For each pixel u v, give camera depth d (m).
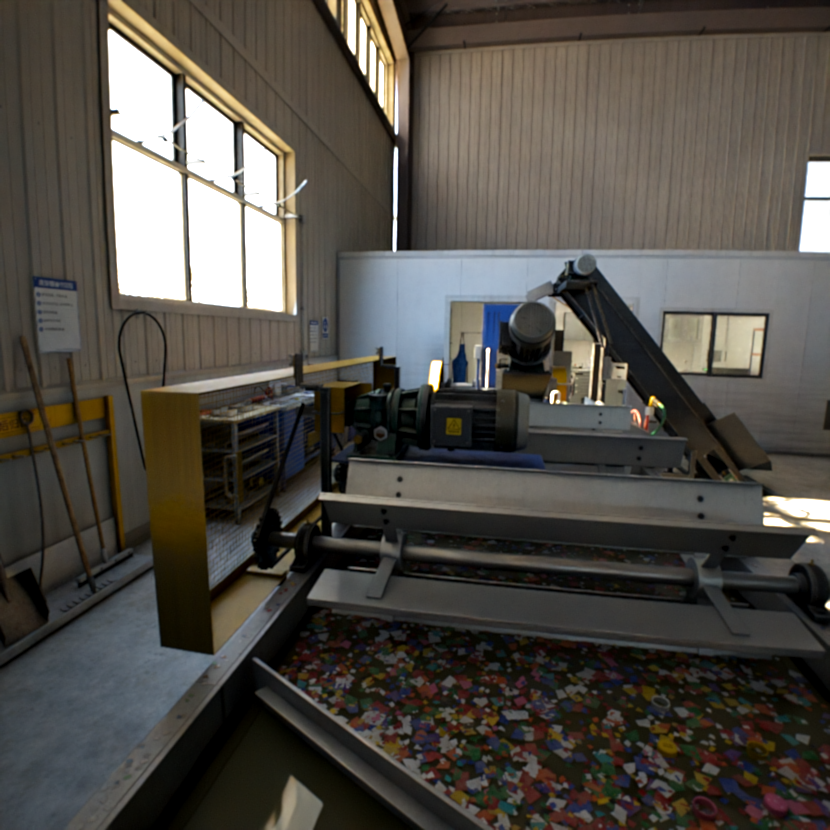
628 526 1.013
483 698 0.934
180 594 0.995
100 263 3.138
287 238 6.064
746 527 0.948
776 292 6.585
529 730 0.856
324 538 1.264
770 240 10.120
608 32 9.872
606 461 1.710
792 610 1.068
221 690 0.815
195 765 0.746
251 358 5.151
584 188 10.631
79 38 2.840
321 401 1.353
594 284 4.555
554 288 5.134
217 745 0.808
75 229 2.929
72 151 2.865
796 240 10.028
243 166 5.007
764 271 6.573
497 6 9.720
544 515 1.013
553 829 0.673
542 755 0.802
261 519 1.250
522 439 1.391
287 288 6.162
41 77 2.620
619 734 0.847
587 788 0.739
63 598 2.754
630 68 10.097
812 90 9.544
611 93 10.240
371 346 7.728
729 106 9.872
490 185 10.971
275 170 5.887
